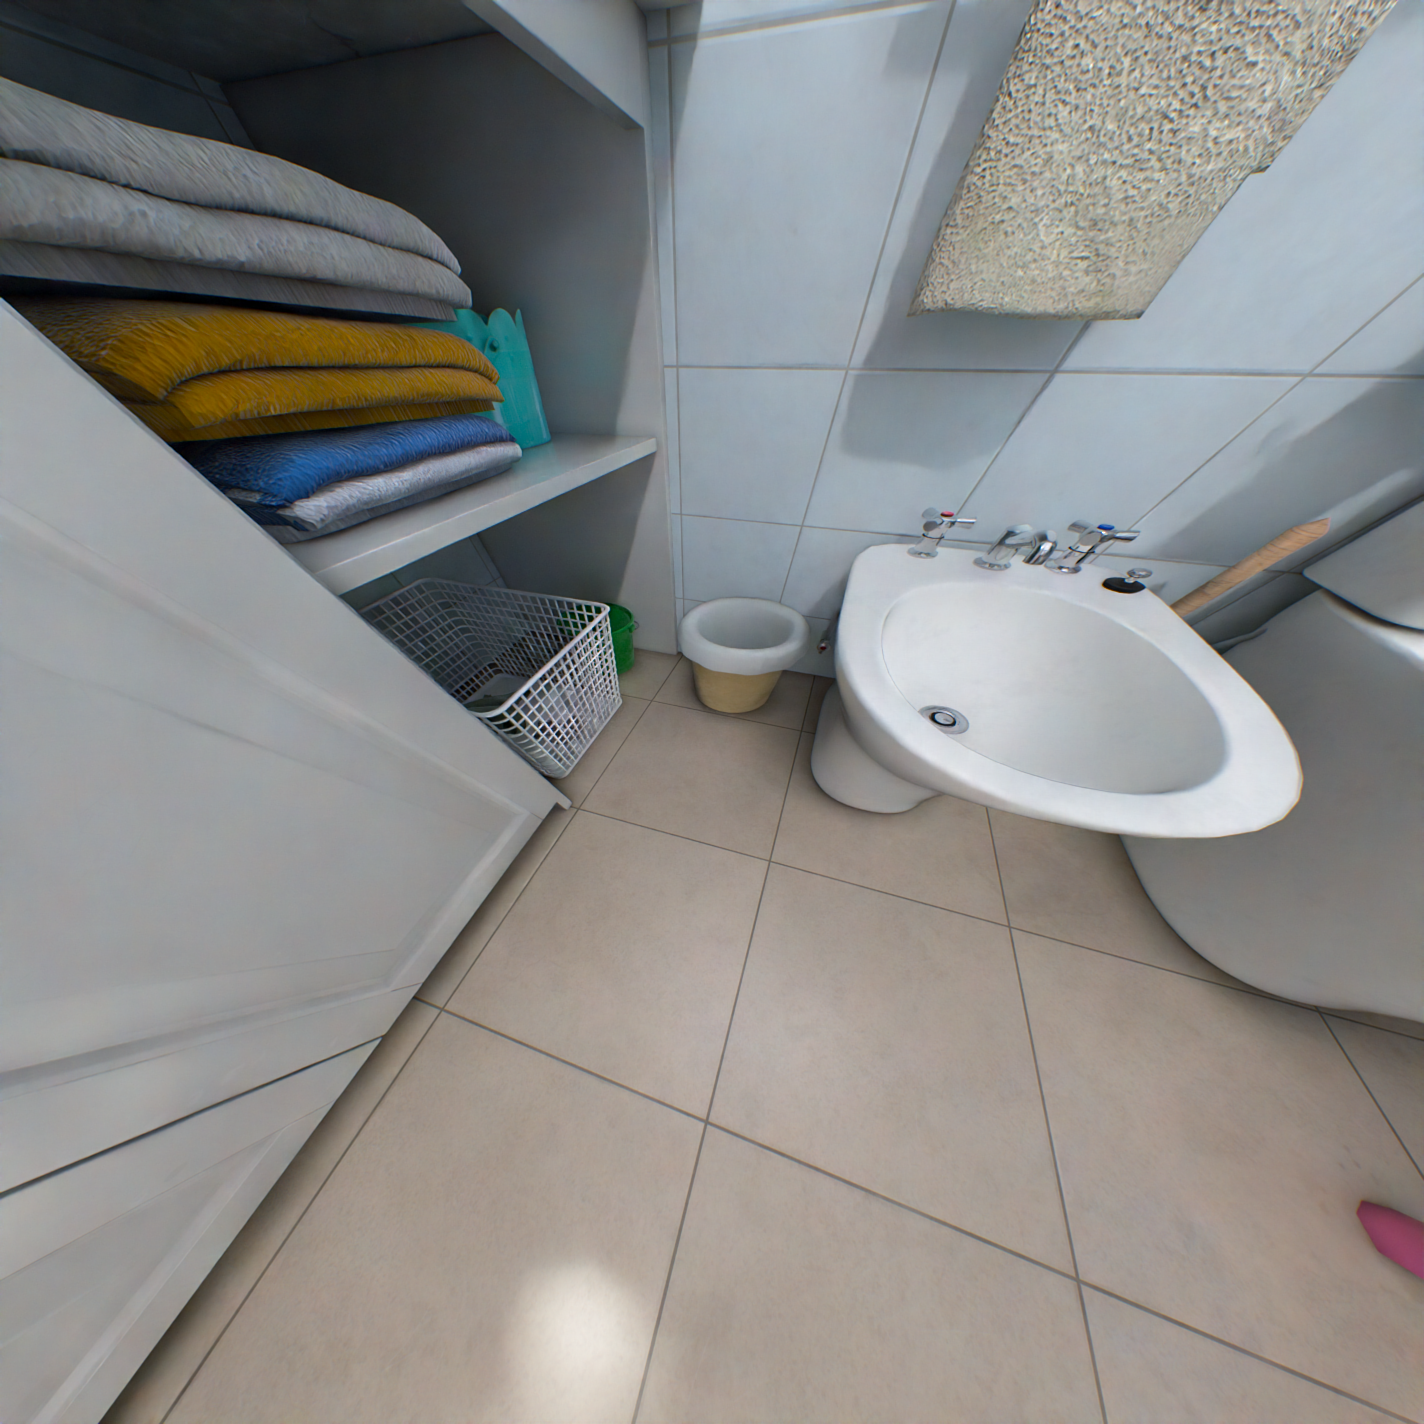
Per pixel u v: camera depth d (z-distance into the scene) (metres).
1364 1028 0.414
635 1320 0.291
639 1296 0.298
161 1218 0.218
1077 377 0.356
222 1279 0.304
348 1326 0.289
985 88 0.254
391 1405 0.268
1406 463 0.347
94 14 0.263
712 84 0.279
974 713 0.456
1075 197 0.249
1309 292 0.287
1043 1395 0.270
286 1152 0.281
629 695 0.804
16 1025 0.143
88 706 0.132
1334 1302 0.296
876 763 0.414
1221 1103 0.373
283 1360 0.279
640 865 0.543
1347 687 0.358
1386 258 0.268
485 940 0.475
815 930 0.483
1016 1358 0.280
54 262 0.144
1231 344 0.317
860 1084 0.383
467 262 0.390
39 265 0.142
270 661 0.175
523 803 0.433
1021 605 0.442
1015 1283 0.302
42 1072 0.154
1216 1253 0.312
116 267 0.155
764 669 0.578
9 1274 0.162
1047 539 0.365
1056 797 0.231
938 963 0.457
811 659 0.811
